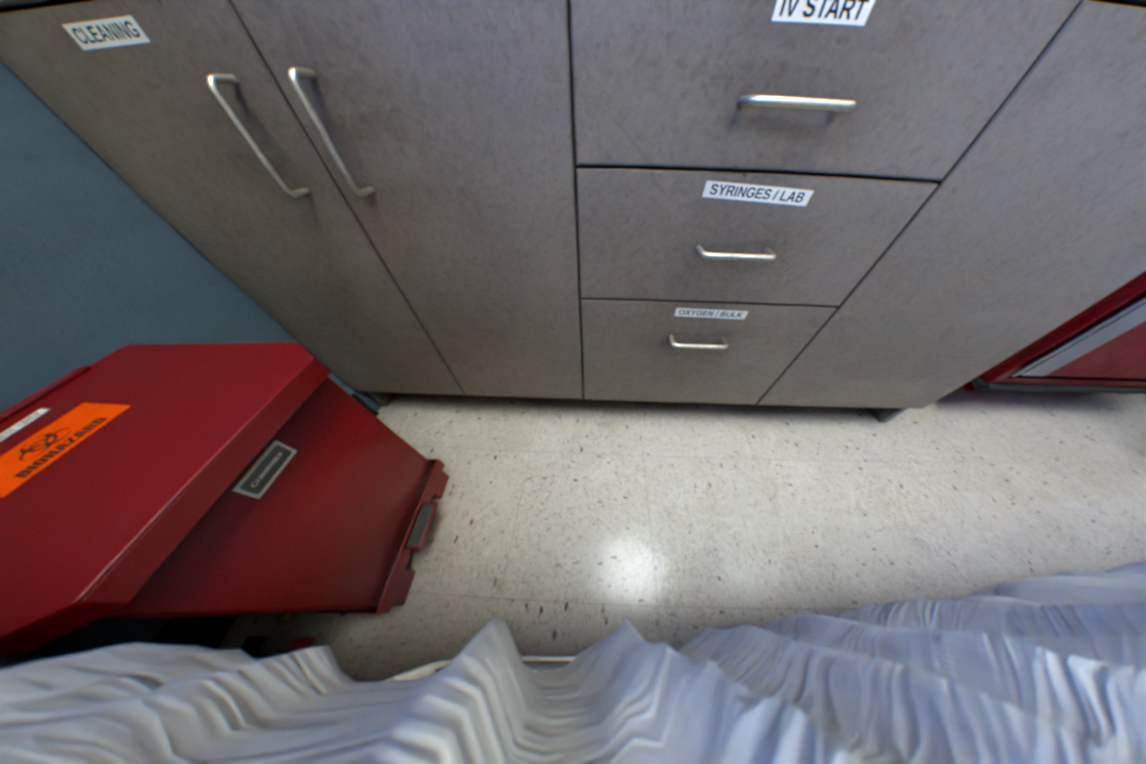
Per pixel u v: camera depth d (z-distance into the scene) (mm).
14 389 245
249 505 242
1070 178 270
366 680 385
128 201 314
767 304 426
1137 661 85
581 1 205
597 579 482
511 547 517
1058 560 484
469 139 277
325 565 314
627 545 521
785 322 448
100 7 202
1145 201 278
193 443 211
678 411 751
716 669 71
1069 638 106
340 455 340
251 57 230
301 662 103
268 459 258
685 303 428
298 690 93
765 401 630
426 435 691
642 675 88
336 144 282
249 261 393
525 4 207
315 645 410
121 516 170
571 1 206
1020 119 238
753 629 138
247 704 78
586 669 120
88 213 285
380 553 402
